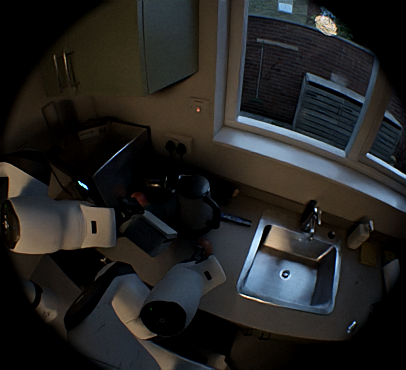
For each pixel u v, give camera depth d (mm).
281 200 885
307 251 854
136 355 112
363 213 708
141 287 312
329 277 677
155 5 298
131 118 959
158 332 223
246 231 824
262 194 914
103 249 731
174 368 418
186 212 726
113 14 283
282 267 858
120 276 289
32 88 539
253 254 744
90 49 380
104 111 1009
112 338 119
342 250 726
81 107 922
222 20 494
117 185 788
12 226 136
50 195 885
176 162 1037
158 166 1104
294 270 841
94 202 721
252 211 899
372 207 660
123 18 289
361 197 667
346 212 760
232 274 689
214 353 949
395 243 665
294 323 526
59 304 511
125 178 827
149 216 505
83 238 257
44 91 623
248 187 924
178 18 398
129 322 263
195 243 782
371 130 568
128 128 859
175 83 718
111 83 449
